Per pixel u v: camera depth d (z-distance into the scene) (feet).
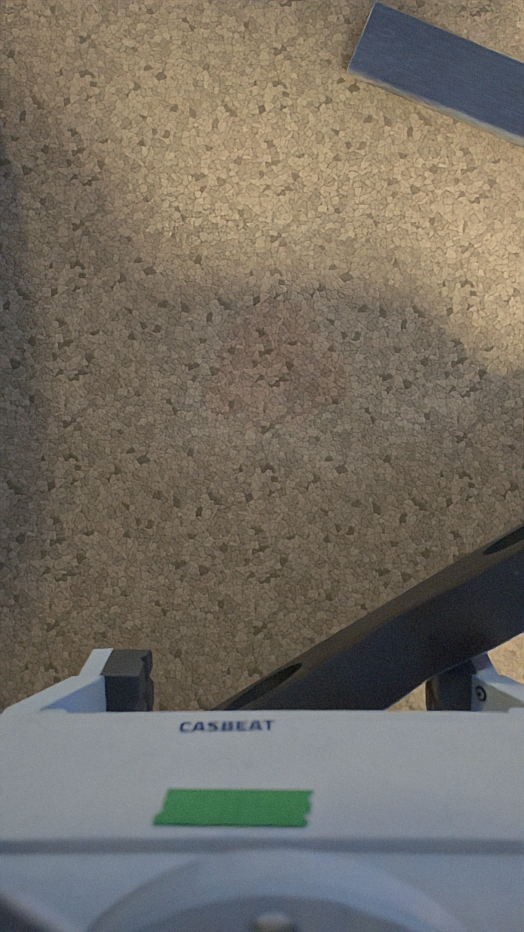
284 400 0.756
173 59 0.789
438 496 0.750
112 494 0.742
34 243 0.766
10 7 0.790
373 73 0.775
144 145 0.779
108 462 0.746
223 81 0.788
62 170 0.774
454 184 0.783
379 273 0.772
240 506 0.744
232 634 0.731
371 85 0.791
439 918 0.329
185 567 0.737
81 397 0.752
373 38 0.779
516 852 0.407
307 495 0.747
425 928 0.319
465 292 0.772
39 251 0.765
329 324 0.765
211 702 0.725
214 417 0.753
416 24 0.782
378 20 0.781
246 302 0.765
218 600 0.734
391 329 0.766
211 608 0.733
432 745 0.482
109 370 0.755
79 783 0.452
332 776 0.454
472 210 0.780
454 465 0.753
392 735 0.492
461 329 0.768
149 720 0.512
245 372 0.758
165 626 0.731
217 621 0.732
